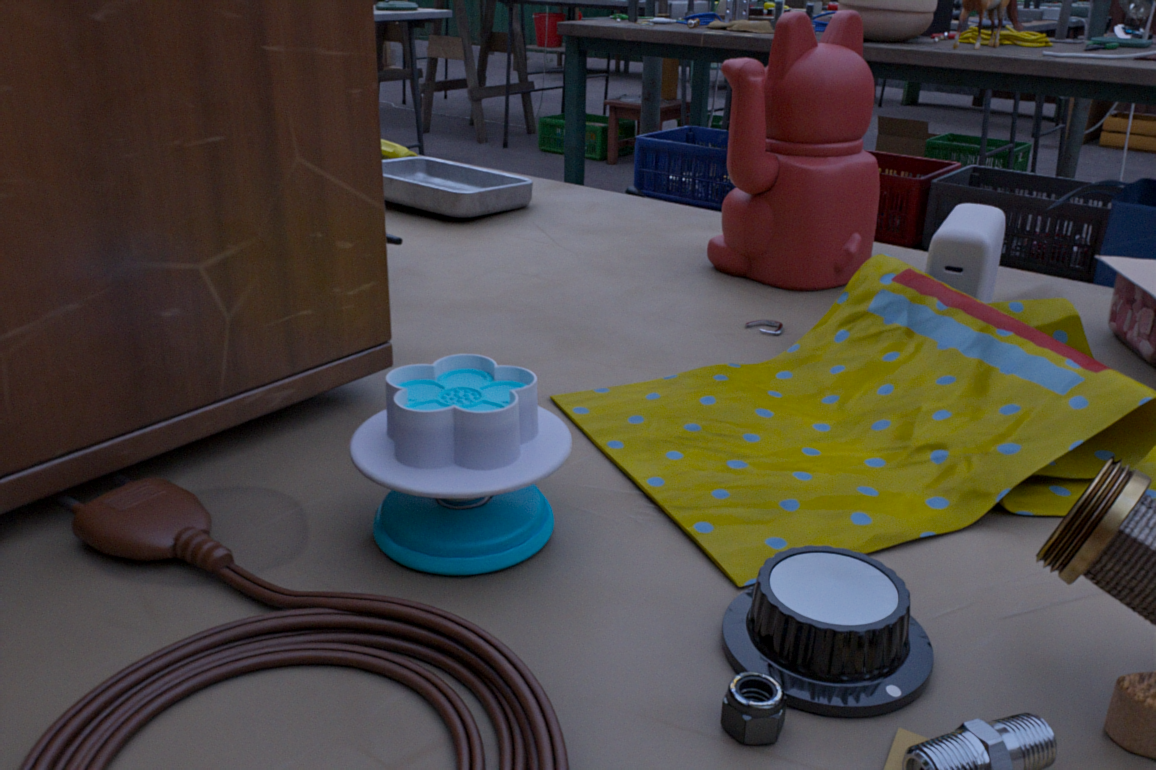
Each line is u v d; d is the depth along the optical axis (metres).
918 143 4.804
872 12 2.018
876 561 0.282
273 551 0.318
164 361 0.342
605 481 0.365
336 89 0.368
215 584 0.301
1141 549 0.234
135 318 0.330
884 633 0.256
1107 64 1.747
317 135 0.367
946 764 0.222
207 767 0.234
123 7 0.300
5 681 0.259
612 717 0.252
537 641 0.280
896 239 2.403
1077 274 2.170
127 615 0.286
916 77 1.990
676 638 0.282
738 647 0.272
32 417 0.311
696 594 0.302
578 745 0.243
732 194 0.586
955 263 0.458
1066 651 0.280
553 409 0.422
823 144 0.557
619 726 0.249
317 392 0.399
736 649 0.271
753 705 0.240
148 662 0.258
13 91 0.282
